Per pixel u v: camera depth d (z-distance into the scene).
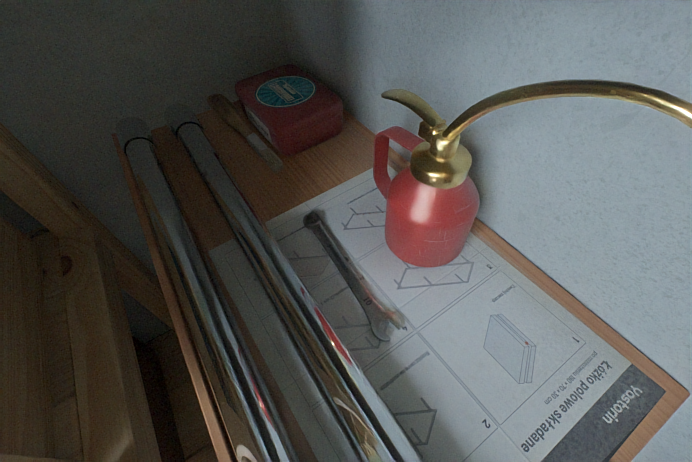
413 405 0.222
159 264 0.289
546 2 0.187
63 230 0.458
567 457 0.200
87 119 0.440
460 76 0.262
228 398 0.202
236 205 0.301
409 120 0.343
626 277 0.223
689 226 0.179
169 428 0.627
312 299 0.246
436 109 0.302
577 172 0.218
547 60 0.201
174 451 0.601
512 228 0.291
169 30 0.425
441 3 0.246
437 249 0.262
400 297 0.271
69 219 0.452
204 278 0.259
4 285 0.349
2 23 0.344
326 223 0.324
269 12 0.474
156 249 0.300
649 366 0.230
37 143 0.428
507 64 0.224
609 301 0.242
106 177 0.502
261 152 0.381
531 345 0.242
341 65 0.408
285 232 0.319
